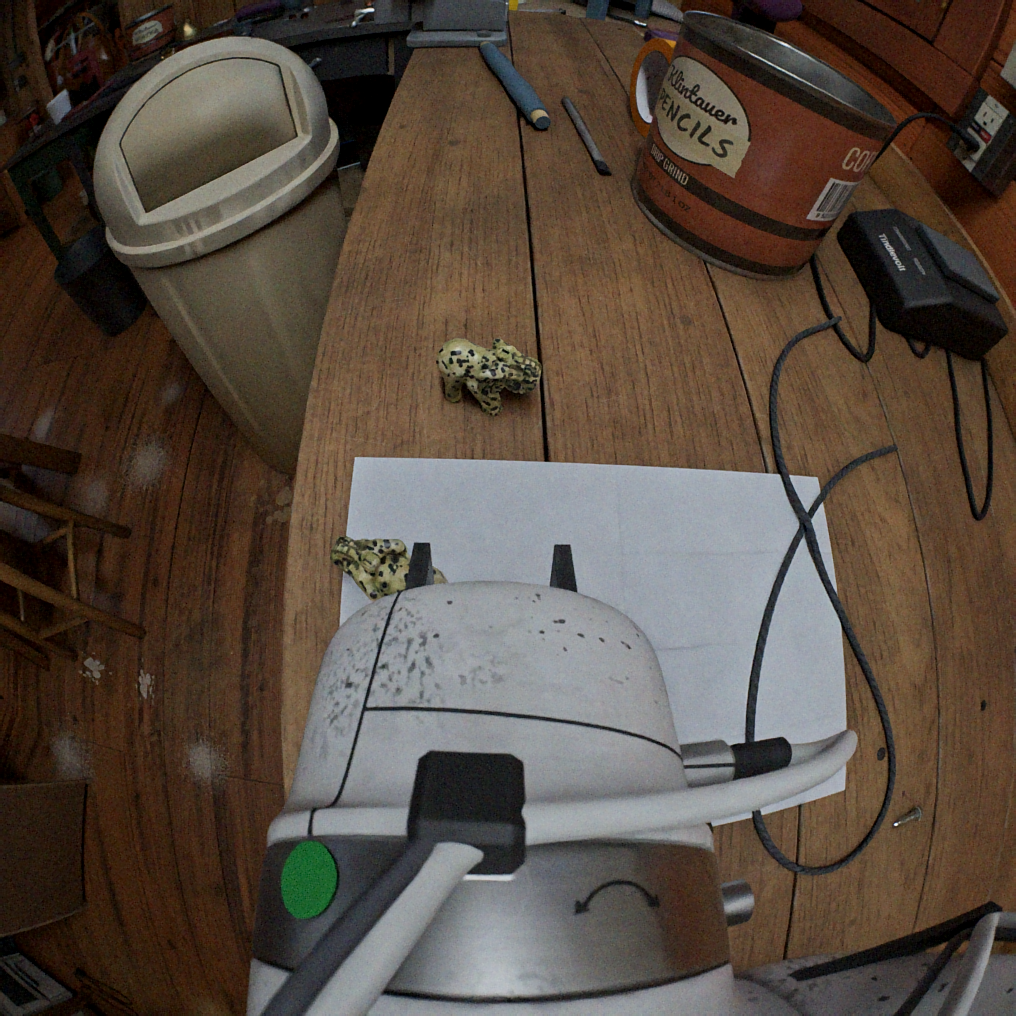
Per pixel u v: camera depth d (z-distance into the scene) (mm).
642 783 69
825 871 180
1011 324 288
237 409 862
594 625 93
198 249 479
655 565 235
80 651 952
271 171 462
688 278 306
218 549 1098
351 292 276
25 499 671
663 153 274
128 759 884
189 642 1013
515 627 88
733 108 205
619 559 234
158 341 1283
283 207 511
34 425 1145
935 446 287
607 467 250
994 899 158
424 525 231
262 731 969
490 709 75
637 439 258
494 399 245
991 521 273
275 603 1071
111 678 947
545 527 236
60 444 1135
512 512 237
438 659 82
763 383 282
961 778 203
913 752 210
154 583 1047
